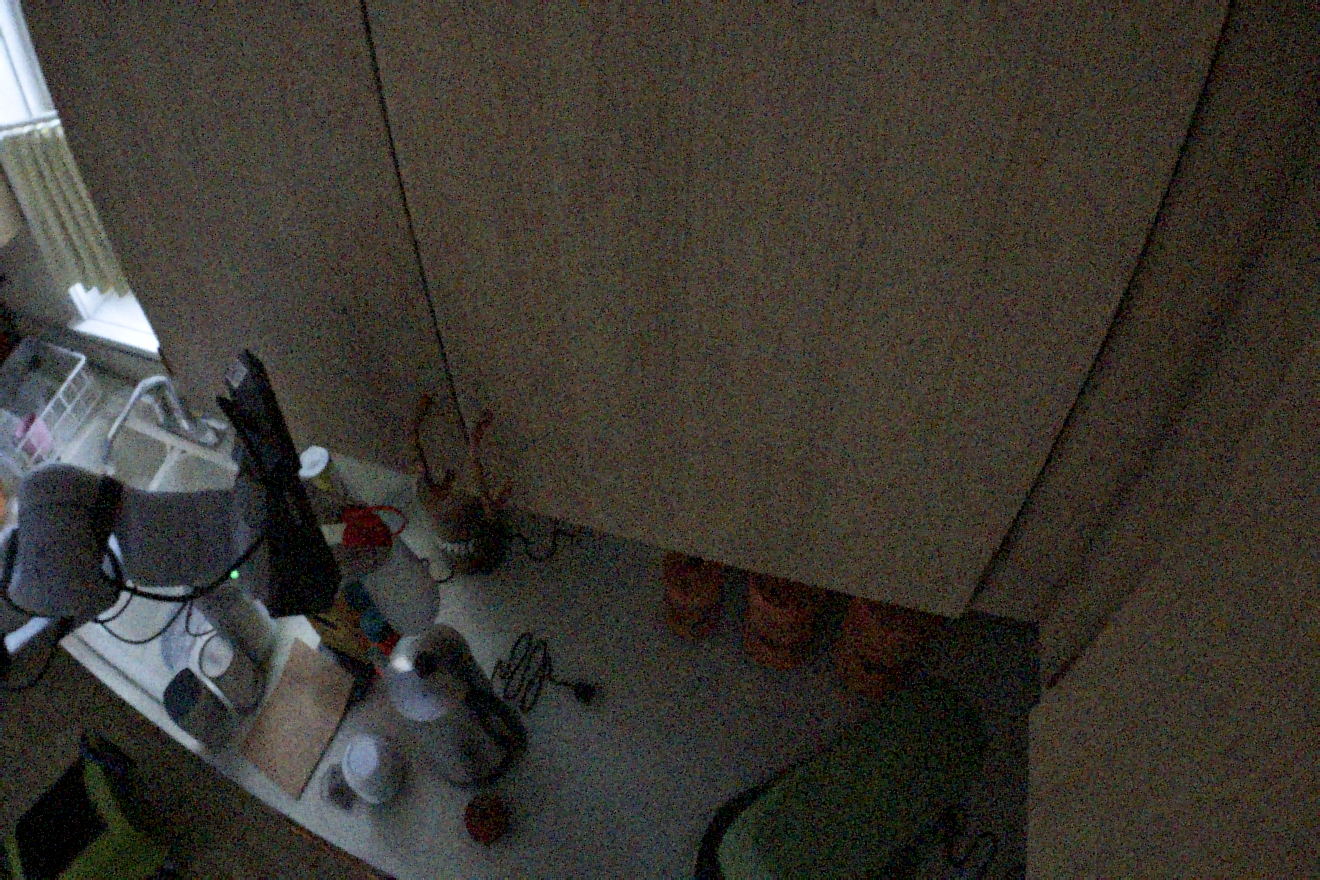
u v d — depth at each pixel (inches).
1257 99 9.69
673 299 16.88
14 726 64.81
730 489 21.17
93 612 24.03
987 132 11.85
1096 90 10.50
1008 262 13.53
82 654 38.31
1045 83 10.81
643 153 14.38
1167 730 11.97
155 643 46.89
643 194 15.08
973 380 15.87
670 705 39.56
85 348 56.18
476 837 32.76
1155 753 12.21
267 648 39.73
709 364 17.99
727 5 11.72
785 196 14.17
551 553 45.70
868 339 16.03
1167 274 12.99
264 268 20.26
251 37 14.26
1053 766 17.35
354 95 14.97
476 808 33.26
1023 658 40.83
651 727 38.70
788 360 17.17
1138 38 9.55
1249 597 10.06
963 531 19.53
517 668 40.66
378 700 38.93
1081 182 11.79
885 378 16.65
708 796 36.20
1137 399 15.43
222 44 14.54
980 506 18.64
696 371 18.29
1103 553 18.50
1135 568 16.26
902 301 15.04
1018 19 10.22
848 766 24.03
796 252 15.02
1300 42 8.52
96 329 51.74
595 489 23.12
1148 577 14.36
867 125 12.57
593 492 23.27
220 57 14.84
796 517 21.20
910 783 23.51
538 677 40.46
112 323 52.15
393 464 25.96
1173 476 14.95
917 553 20.78
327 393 24.05
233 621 36.39
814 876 21.57
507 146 15.08
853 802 23.18
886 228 13.96
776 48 12.05
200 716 33.63
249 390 18.30
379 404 23.48
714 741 38.20
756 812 23.17
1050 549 20.05
